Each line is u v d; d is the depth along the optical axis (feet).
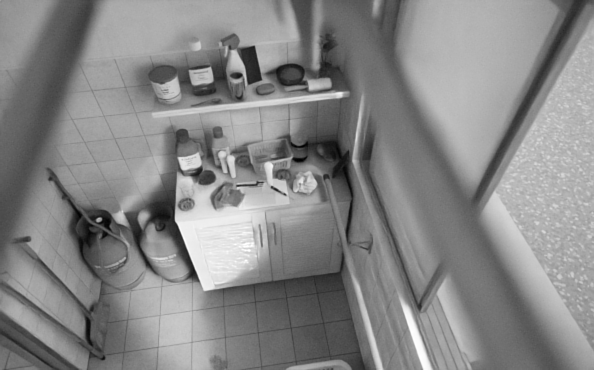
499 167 2.942
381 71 0.557
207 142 7.237
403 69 0.566
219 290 8.782
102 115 6.505
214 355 7.902
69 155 7.032
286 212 6.808
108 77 6.016
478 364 0.338
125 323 8.364
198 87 5.888
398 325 5.268
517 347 0.316
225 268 7.927
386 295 5.645
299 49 6.096
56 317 6.924
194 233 6.900
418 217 0.431
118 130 6.772
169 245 7.879
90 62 5.801
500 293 0.344
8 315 5.673
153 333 8.214
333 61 6.333
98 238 7.485
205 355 7.906
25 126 0.508
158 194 8.093
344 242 5.969
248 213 6.653
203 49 5.875
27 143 0.496
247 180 7.040
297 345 7.983
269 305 8.531
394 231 5.489
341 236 6.045
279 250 7.677
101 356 7.797
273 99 5.840
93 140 6.858
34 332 6.237
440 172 0.432
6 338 5.859
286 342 8.026
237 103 5.804
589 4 2.037
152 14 5.410
